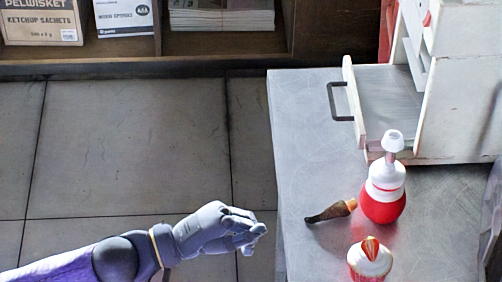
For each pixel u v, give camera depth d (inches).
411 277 52.74
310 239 54.63
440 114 55.32
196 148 107.04
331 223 55.57
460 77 53.18
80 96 113.19
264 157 106.22
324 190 57.53
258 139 108.37
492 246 51.25
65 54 113.07
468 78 53.29
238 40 115.87
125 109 111.65
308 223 55.53
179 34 116.49
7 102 112.08
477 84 53.69
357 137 58.41
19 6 109.68
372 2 108.31
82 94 113.46
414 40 55.31
